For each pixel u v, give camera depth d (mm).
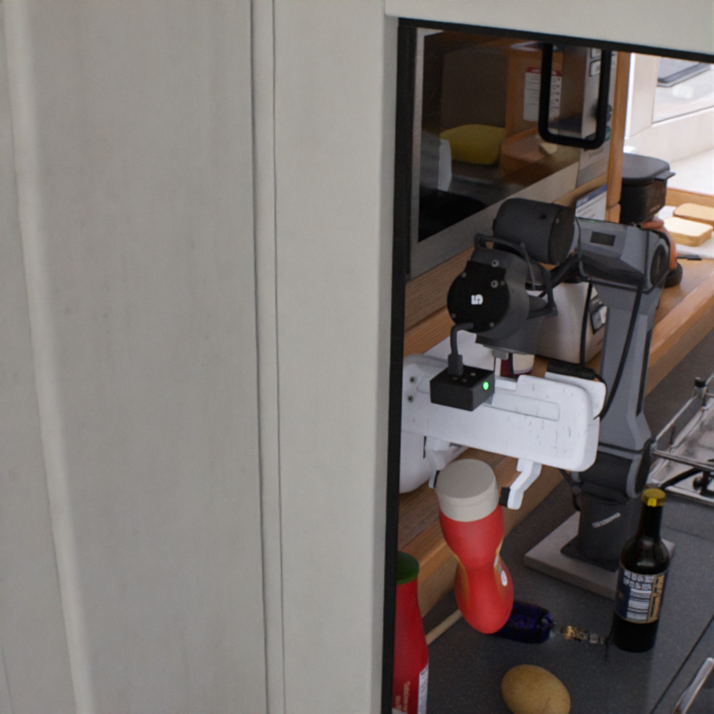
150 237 817
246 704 1068
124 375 827
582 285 1957
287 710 1097
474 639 1400
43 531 817
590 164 1495
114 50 744
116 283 799
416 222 1155
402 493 1607
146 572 900
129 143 777
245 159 884
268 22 850
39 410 784
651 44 709
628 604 1349
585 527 1513
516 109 1309
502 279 1038
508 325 1053
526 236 1088
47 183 724
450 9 771
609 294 1392
